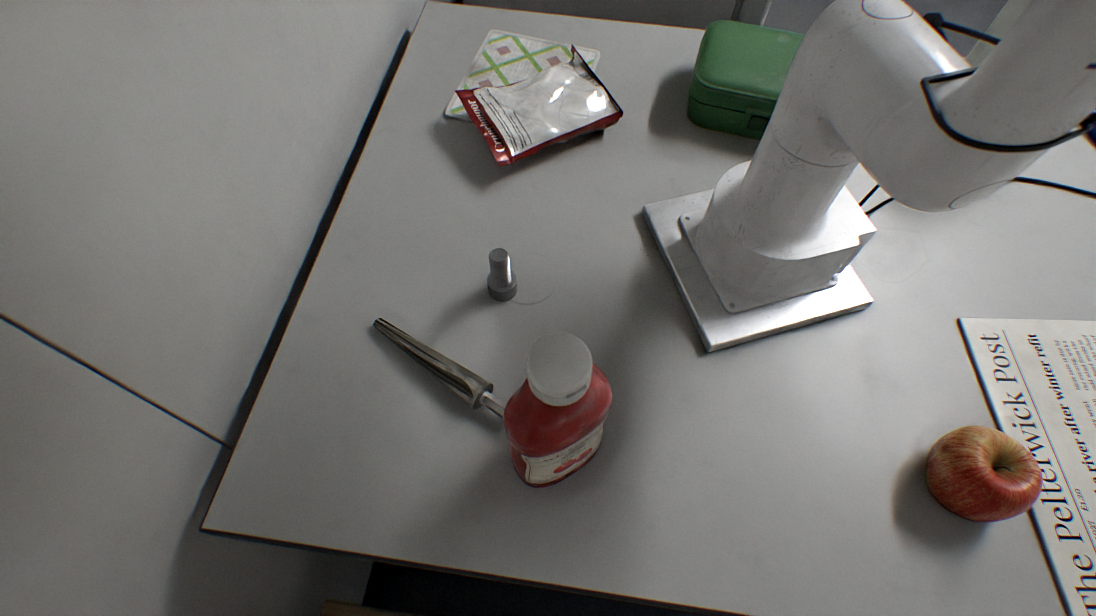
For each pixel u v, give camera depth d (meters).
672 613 1.104
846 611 0.459
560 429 0.384
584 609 1.104
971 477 0.458
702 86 0.679
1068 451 0.524
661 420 0.537
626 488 0.505
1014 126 0.289
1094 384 0.558
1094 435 0.532
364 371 0.556
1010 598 0.466
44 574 0.377
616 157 0.704
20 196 0.329
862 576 0.473
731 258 0.553
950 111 0.307
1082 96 0.272
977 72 0.291
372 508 0.492
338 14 0.666
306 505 0.493
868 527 0.492
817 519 0.495
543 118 0.671
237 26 0.495
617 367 0.563
